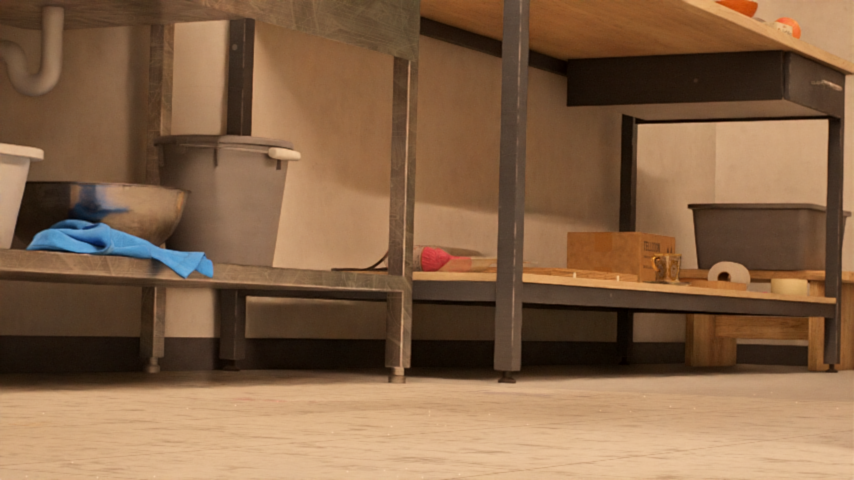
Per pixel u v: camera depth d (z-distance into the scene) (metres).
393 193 3.668
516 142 3.851
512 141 3.856
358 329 4.729
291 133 4.465
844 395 3.679
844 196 6.631
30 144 3.677
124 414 2.272
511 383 3.842
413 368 4.848
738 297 4.987
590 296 4.178
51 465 1.493
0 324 3.605
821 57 5.452
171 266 2.978
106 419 2.155
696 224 6.043
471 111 5.240
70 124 3.779
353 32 3.455
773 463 1.739
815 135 6.690
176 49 4.078
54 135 3.737
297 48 4.486
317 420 2.257
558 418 2.465
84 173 3.816
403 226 3.654
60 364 3.748
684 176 6.598
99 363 3.852
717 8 4.734
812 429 2.364
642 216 6.279
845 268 6.617
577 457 1.747
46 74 3.211
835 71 5.633
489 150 5.334
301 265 4.505
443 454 1.738
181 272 2.980
